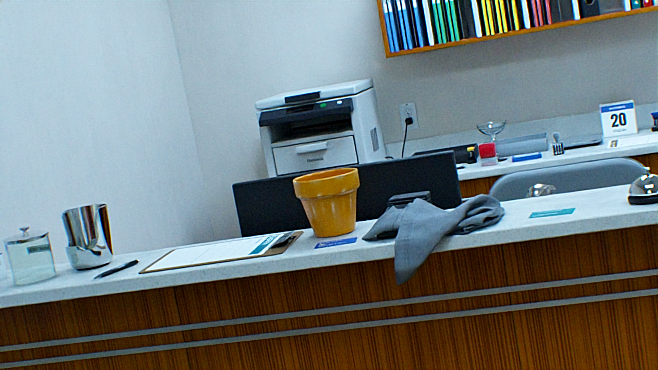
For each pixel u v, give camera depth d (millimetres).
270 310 2281
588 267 2117
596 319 2132
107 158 3773
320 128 4402
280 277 2262
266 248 2223
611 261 2105
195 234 4492
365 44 4404
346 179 2208
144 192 4042
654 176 2002
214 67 4563
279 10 4456
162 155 4263
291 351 2288
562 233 1981
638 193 1994
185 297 2319
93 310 2373
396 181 2432
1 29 3193
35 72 3357
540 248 2131
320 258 2093
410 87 4396
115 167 3826
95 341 2386
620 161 2780
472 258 2165
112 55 3934
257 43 4503
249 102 4557
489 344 2190
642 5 3981
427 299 2198
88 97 3694
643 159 3780
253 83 4538
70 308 2385
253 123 4570
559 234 1983
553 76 4263
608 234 2097
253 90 4544
